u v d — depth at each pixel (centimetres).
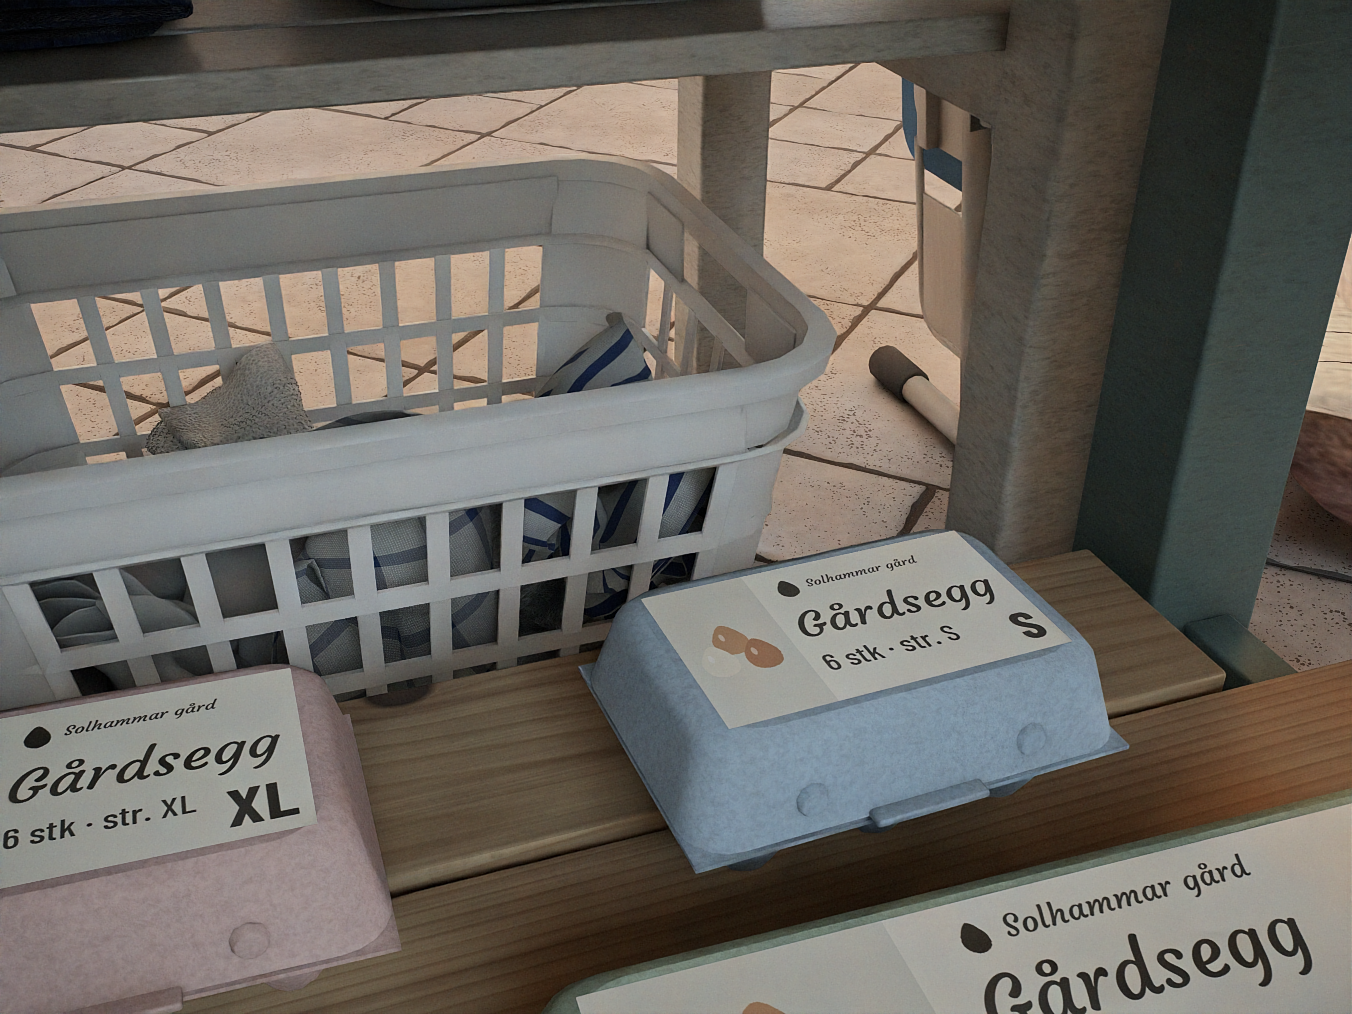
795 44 65.5
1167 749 54.4
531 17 66.1
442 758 53.4
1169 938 37.1
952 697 45.9
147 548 68.3
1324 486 96.8
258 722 43.8
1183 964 36.4
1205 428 59.4
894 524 109.9
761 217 111.2
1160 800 52.0
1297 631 99.0
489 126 194.1
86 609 72.9
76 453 99.0
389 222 100.6
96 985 38.6
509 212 103.2
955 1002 35.3
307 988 44.3
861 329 140.2
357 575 73.9
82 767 42.0
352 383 128.6
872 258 156.0
